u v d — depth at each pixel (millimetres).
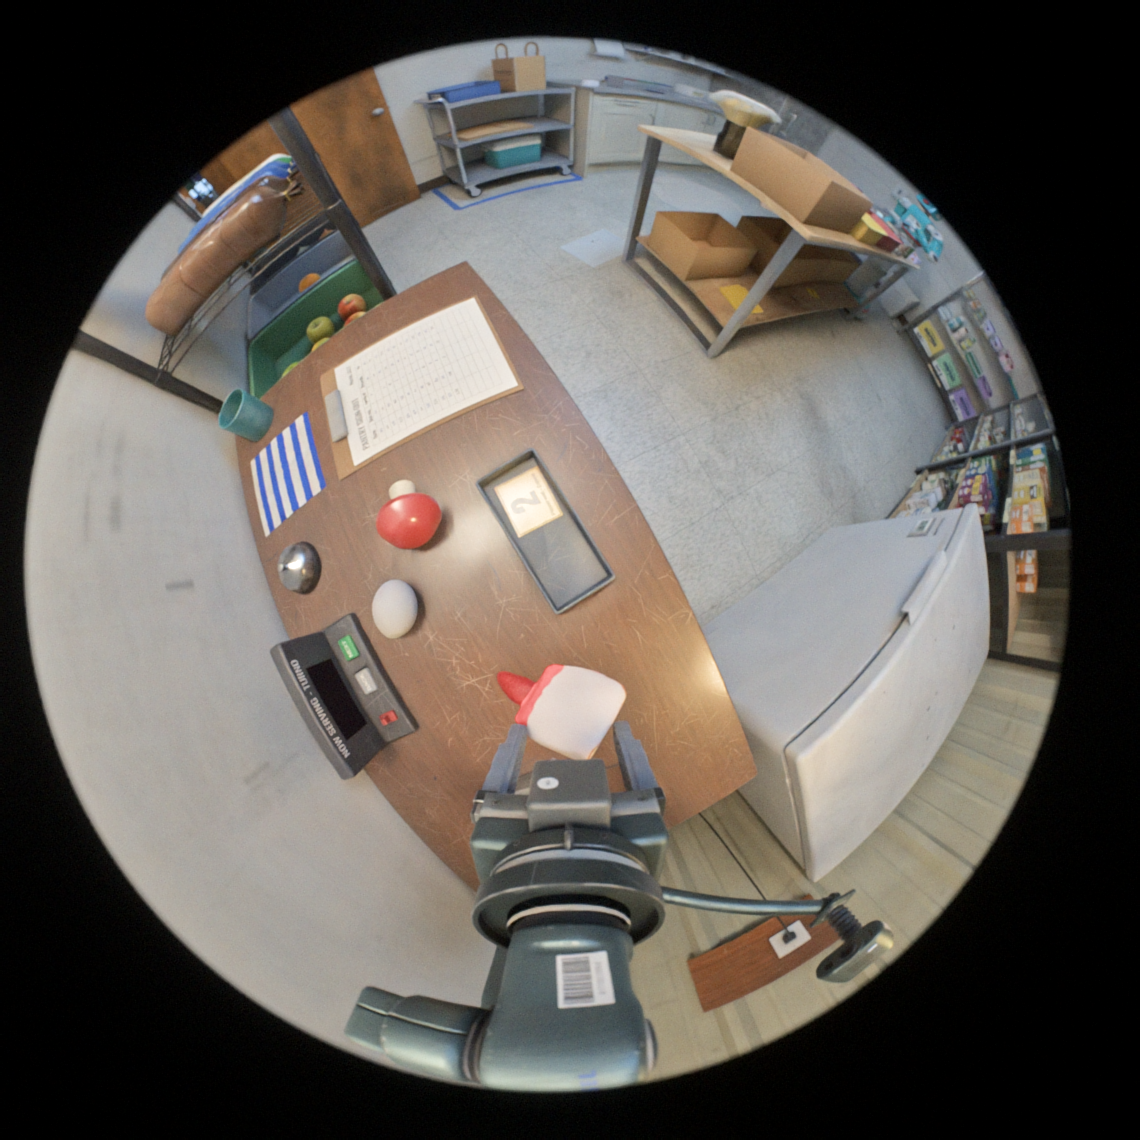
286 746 357
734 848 746
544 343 1239
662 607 479
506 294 1244
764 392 1225
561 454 483
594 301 1238
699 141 377
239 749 270
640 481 1230
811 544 1217
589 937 57
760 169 294
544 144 1094
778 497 1221
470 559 484
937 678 368
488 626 482
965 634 366
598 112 599
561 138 954
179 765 160
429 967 228
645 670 479
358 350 490
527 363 485
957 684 365
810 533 1218
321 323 595
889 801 366
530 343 485
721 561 1223
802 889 409
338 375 485
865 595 610
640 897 71
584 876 76
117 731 88
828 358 1220
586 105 538
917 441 1205
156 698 173
